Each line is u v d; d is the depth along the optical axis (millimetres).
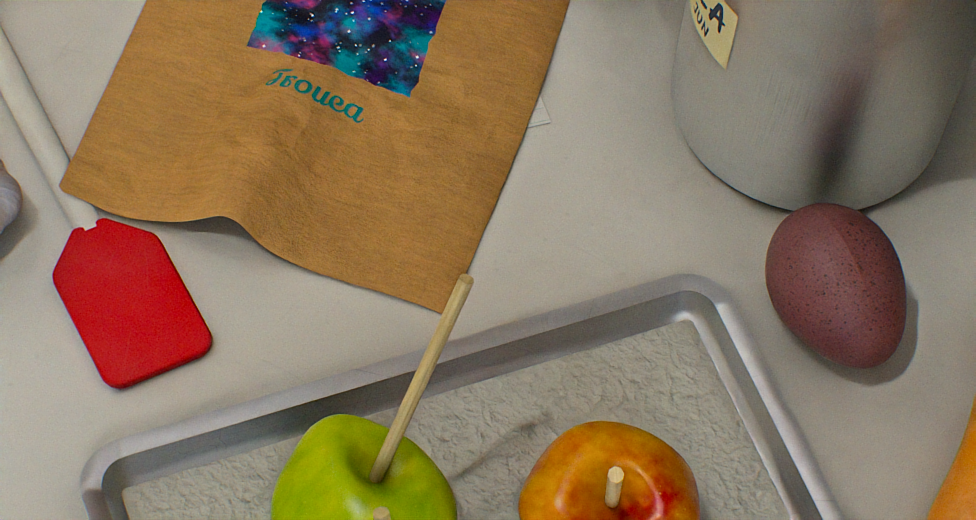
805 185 1076
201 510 997
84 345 1041
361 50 1132
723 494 1017
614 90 1137
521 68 1133
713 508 1013
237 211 1059
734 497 1017
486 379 1042
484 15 1150
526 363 1047
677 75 1108
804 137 1043
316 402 1016
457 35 1142
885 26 960
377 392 1027
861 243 1026
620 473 852
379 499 942
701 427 1034
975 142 1134
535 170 1108
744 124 1062
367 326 1056
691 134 1106
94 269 1056
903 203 1111
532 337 1041
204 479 1005
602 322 1052
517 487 1013
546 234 1089
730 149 1082
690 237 1093
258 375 1038
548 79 1138
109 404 1026
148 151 1098
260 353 1045
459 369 1037
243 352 1044
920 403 1052
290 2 1146
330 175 1095
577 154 1115
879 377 1058
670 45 1154
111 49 1131
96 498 983
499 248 1083
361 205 1088
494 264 1078
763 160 1073
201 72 1121
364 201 1089
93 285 1051
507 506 1007
